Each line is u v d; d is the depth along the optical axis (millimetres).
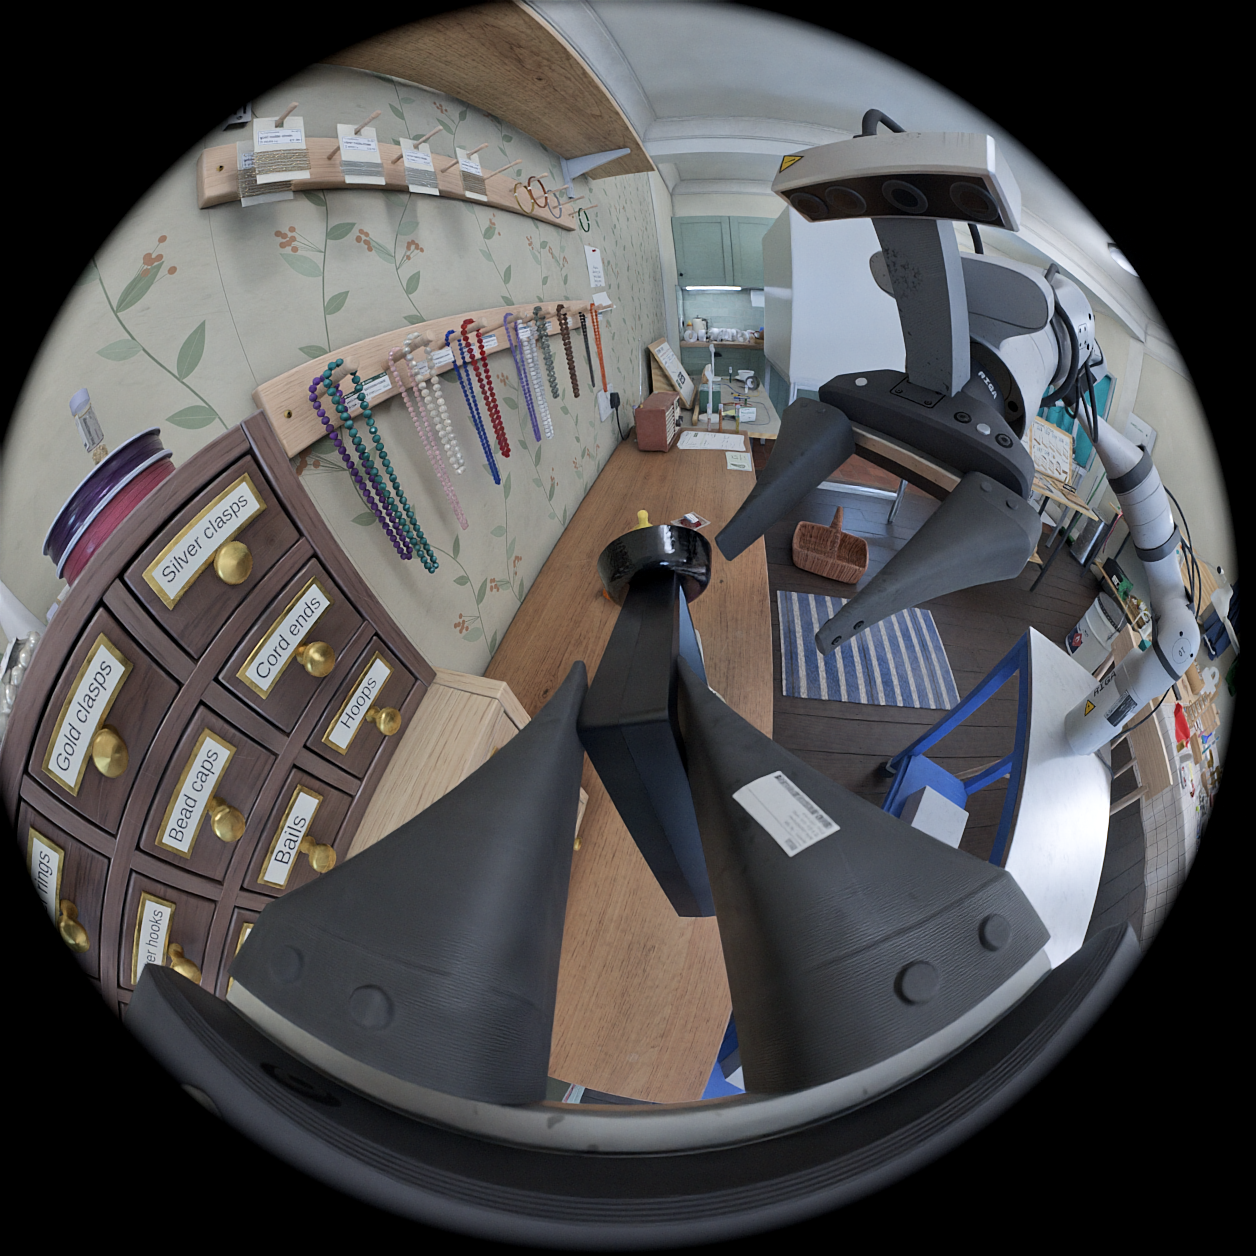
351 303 204
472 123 153
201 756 69
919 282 57
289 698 113
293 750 113
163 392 80
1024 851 198
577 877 337
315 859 103
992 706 1002
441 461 350
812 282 1059
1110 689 172
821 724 1174
